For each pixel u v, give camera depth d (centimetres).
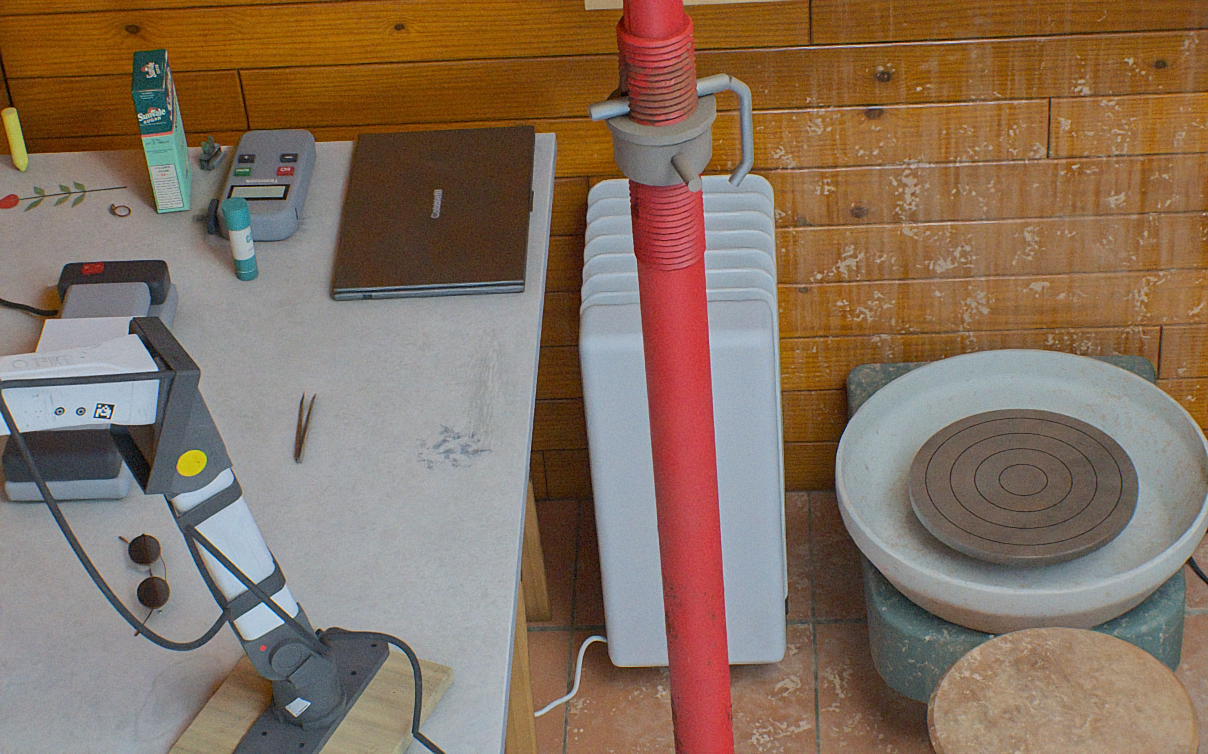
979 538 322.9
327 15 339.5
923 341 368.4
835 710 352.2
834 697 354.1
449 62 343.3
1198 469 332.0
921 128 346.7
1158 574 315.2
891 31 337.8
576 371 374.0
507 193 317.8
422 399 291.7
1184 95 342.1
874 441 342.7
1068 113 344.4
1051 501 327.2
